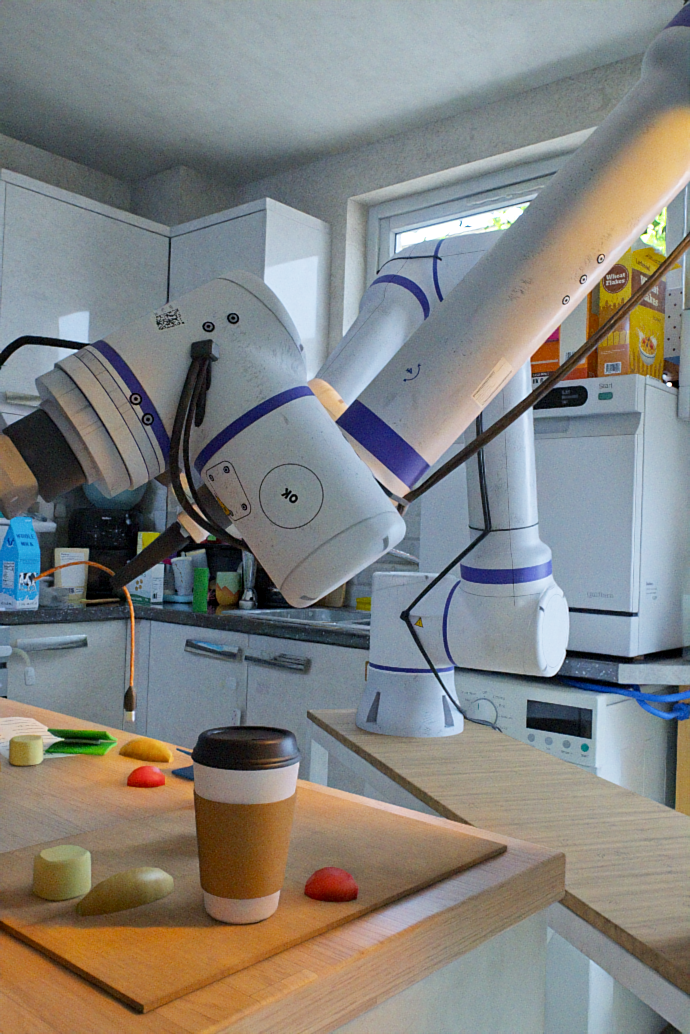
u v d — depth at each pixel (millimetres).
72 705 2730
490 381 735
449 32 2426
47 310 2937
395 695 1628
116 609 2820
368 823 732
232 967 481
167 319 613
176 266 3274
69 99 2879
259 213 2998
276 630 2482
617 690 1865
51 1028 423
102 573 3110
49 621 2647
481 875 638
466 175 2942
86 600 2831
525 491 1515
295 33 2457
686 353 2041
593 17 2335
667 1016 763
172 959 486
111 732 1051
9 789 807
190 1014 440
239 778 521
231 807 522
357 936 533
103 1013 438
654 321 2029
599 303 1982
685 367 2041
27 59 2643
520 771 1387
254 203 3010
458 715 1658
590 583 1948
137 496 3287
